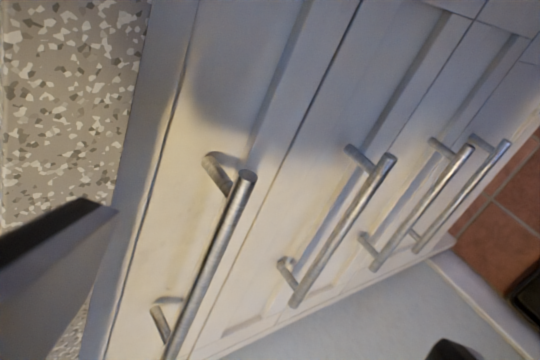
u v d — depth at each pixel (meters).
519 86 0.511
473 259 0.915
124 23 0.125
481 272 0.905
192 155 0.252
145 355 0.404
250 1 0.203
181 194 0.271
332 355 0.613
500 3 0.331
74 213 0.062
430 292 0.820
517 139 0.644
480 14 0.324
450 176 0.420
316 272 0.381
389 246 0.481
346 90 0.288
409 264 0.806
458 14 0.308
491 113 0.494
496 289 0.885
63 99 0.130
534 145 0.804
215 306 0.405
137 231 0.259
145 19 0.128
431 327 0.740
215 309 0.409
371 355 0.640
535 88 0.552
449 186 0.630
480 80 0.424
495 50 0.402
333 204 0.407
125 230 0.251
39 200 0.151
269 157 0.288
